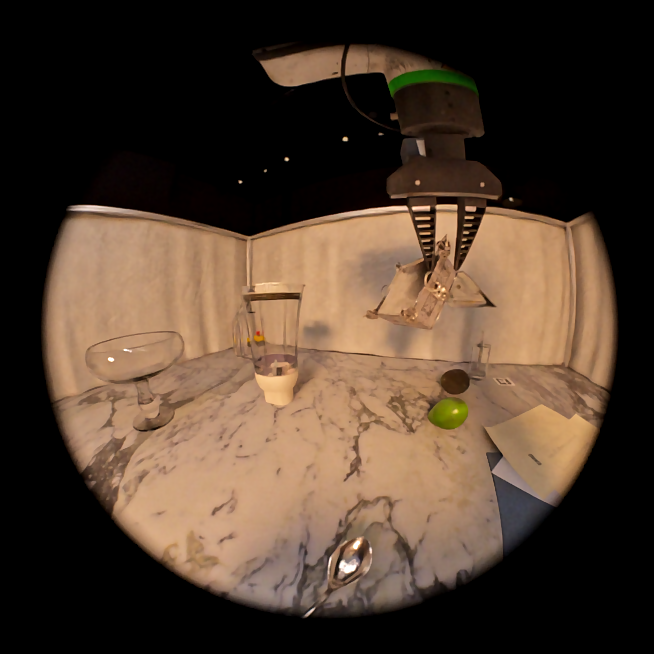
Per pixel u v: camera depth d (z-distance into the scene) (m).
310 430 0.362
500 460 0.202
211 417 0.377
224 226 4.310
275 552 0.118
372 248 0.820
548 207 1.984
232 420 0.378
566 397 0.280
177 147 2.279
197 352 0.828
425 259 0.243
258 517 0.164
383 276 0.820
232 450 0.285
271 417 0.403
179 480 0.189
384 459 0.274
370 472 0.249
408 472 0.238
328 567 0.100
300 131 2.787
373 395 0.505
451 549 0.097
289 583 0.080
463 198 0.170
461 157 0.129
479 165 0.132
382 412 0.419
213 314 0.914
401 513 0.169
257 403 0.461
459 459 0.240
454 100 0.071
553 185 1.693
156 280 0.607
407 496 0.194
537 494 0.103
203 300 0.863
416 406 0.431
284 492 0.211
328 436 0.343
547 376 0.436
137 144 1.484
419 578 0.073
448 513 0.150
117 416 0.280
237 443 0.306
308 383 0.592
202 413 0.387
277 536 0.141
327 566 0.105
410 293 0.284
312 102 1.983
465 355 0.715
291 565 0.104
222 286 0.958
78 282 0.291
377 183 3.668
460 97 0.066
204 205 3.621
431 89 0.071
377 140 3.043
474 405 0.392
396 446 0.302
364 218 0.802
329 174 4.086
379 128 1.664
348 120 2.484
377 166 3.570
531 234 0.495
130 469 0.164
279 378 0.428
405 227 0.732
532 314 0.553
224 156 3.184
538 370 0.502
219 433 0.327
